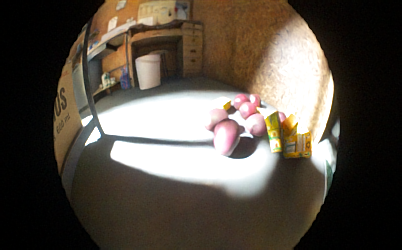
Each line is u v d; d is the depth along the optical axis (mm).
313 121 193
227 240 72
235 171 176
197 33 998
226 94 625
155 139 252
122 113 402
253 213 99
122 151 204
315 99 149
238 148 228
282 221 57
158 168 180
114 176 140
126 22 631
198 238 80
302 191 75
